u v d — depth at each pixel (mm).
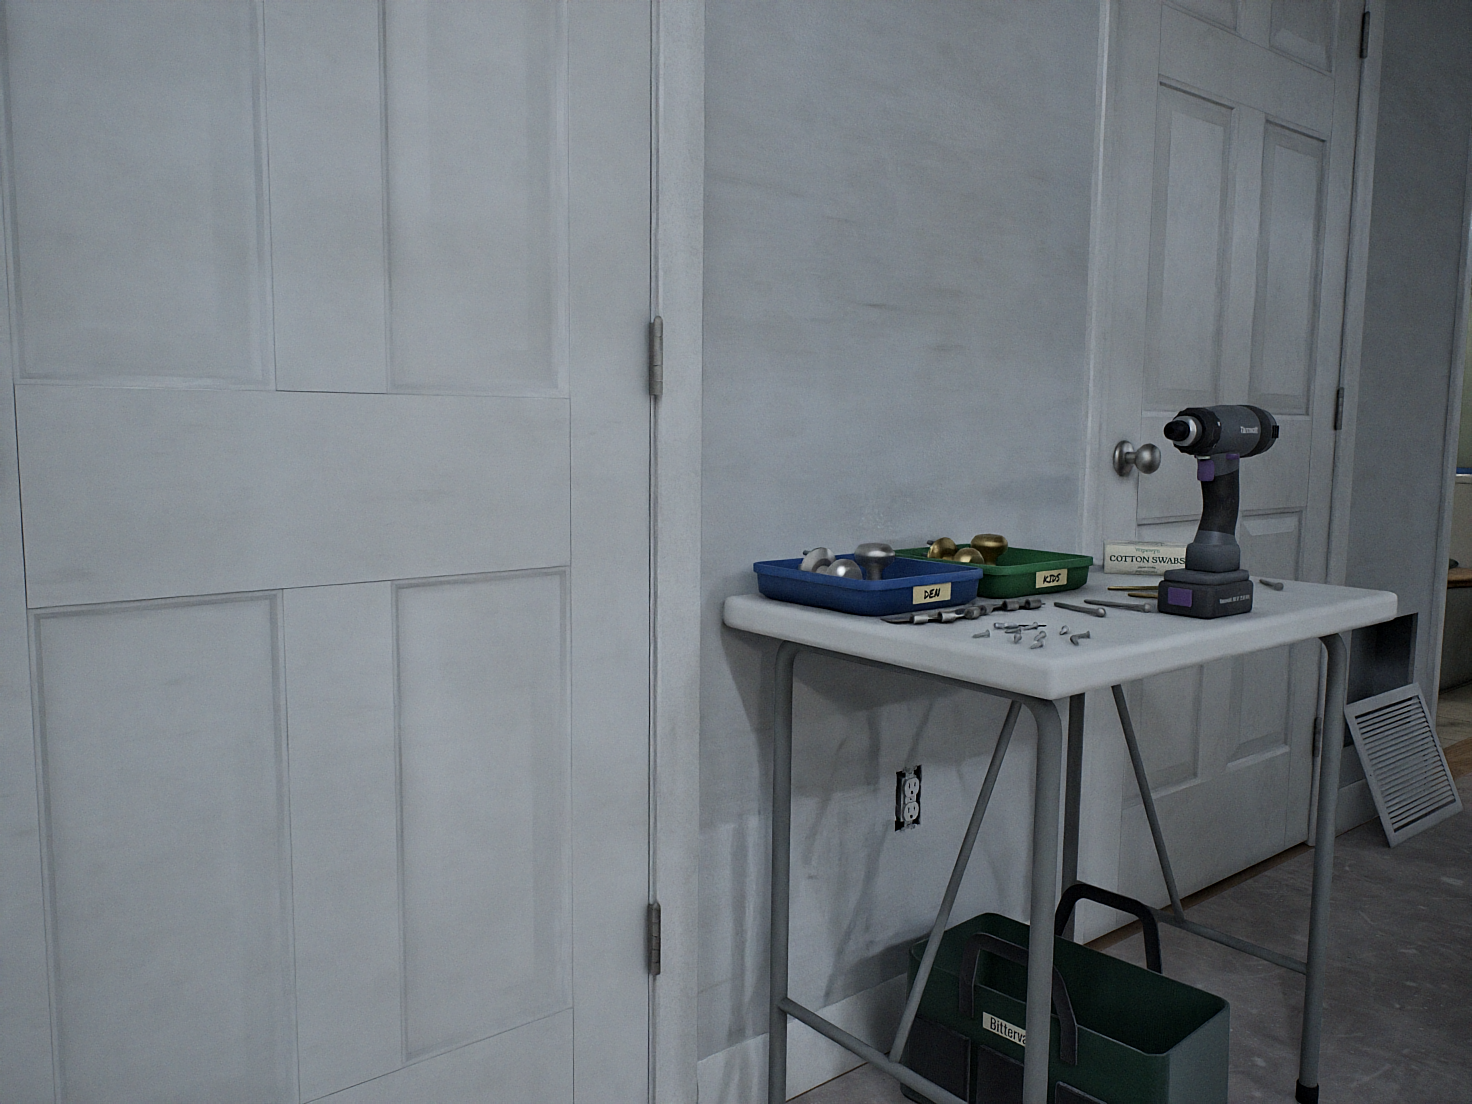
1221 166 2230
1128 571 1778
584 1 1329
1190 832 2391
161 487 1095
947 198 1746
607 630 1430
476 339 1287
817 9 1550
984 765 1933
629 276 1402
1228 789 2477
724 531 1533
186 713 1131
